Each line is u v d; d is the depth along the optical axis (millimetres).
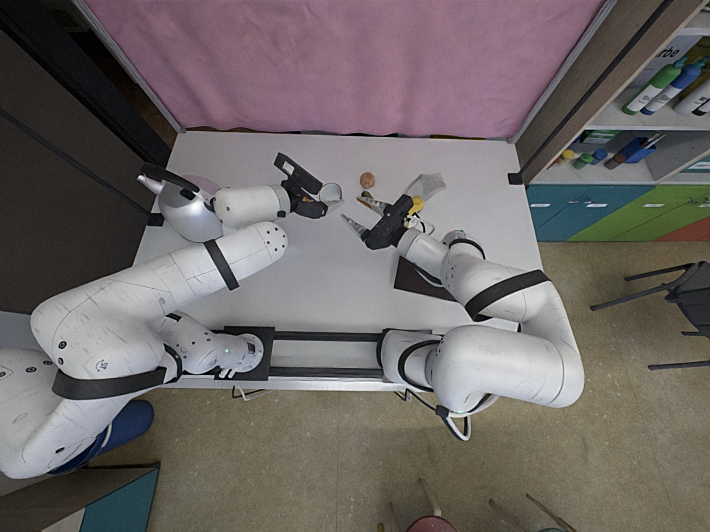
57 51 1158
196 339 581
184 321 606
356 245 1046
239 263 409
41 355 330
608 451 1586
